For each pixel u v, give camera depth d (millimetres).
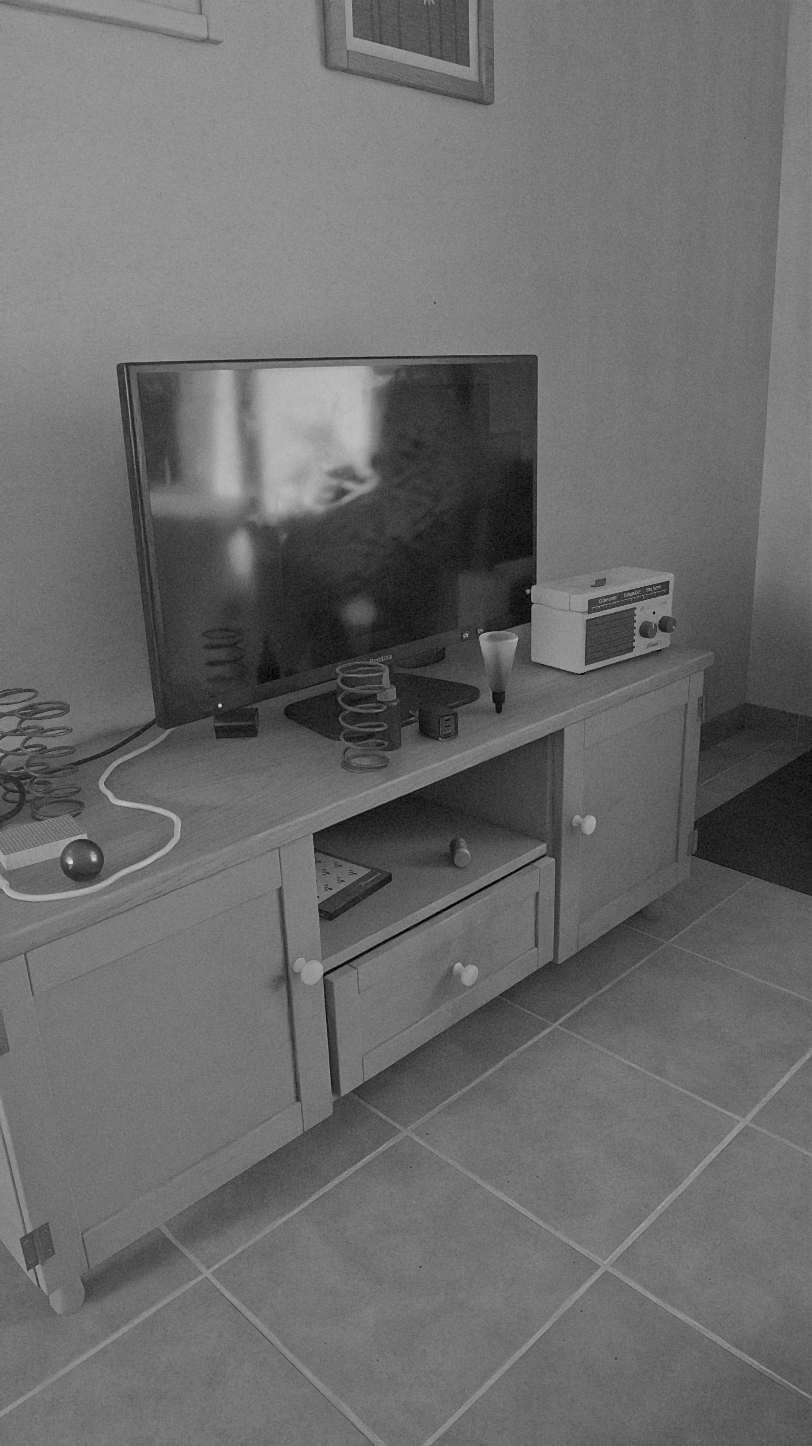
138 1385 1022
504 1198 1259
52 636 1337
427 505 1465
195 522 1198
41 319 1233
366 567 1407
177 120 1297
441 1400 999
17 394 1233
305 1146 1356
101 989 1004
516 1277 1142
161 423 1137
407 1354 1051
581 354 1992
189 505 1187
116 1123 1053
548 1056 1522
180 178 1319
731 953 1771
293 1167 1319
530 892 1498
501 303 1801
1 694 1196
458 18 1575
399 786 1232
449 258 1690
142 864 1020
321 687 1597
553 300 1899
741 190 2278
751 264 2374
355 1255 1179
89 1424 980
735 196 2266
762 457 2608
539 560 2037
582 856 1591
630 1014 1614
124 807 1171
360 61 1450
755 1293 1105
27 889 985
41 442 1269
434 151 1615
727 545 2572
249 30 1338
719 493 2489
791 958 1747
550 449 1987
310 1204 1257
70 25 1172
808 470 2536
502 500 1579
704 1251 1164
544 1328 1078
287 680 1351
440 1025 1412
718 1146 1328
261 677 1319
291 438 1269
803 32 2258
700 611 2545
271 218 1431
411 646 1506
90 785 1238
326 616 1375
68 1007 981
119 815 1149
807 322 2439
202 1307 1114
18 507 1266
